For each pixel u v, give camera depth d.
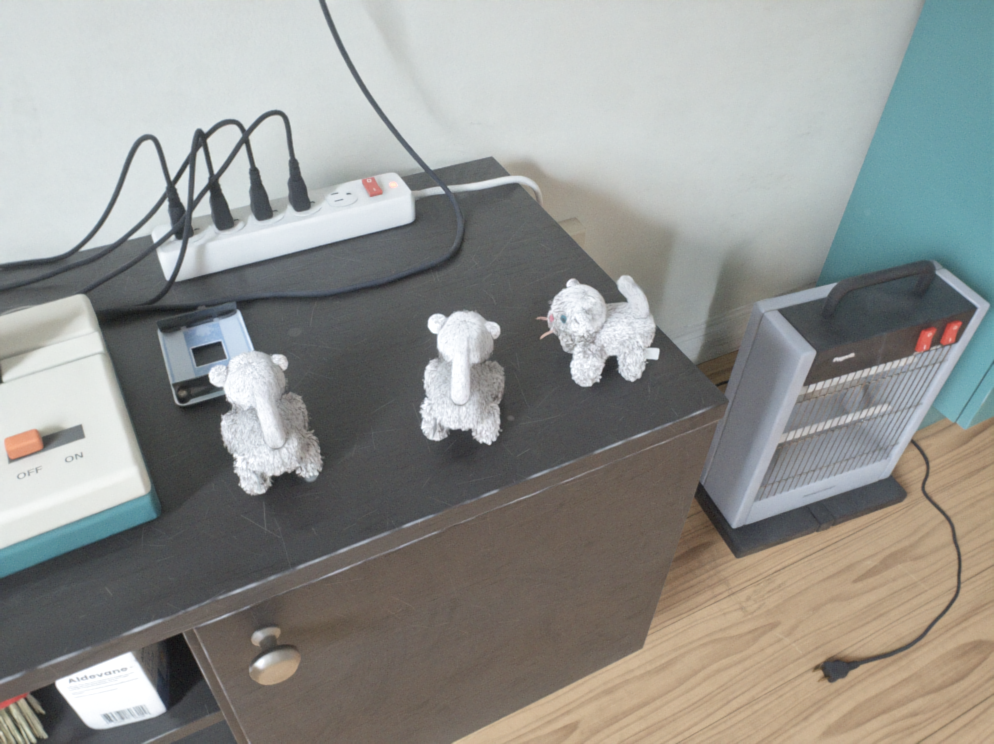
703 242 1.231
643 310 0.621
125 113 0.726
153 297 0.694
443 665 0.710
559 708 0.974
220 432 0.594
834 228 1.371
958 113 1.071
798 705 0.984
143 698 0.616
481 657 0.735
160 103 0.734
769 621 1.065
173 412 0.607
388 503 0.552
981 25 1.008
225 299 0.697
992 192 1.061
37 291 0.706
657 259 1.206
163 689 0.639
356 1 0.756
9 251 0.757
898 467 1.264
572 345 0.654
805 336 0.921
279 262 0.746
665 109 1.021
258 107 0.779
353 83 0.807
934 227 1.156
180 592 0.499
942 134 1.101
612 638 0.858
